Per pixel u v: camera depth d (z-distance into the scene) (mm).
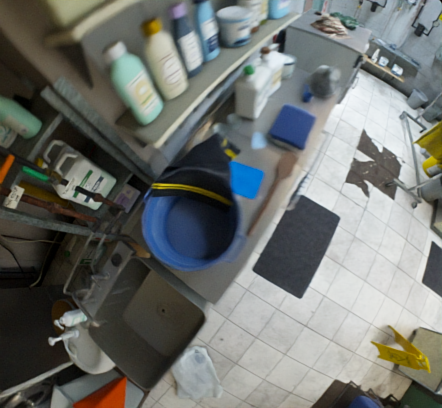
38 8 140
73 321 645
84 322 736
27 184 985
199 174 669
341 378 1105
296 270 1464
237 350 1338
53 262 1791
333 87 813
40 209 1418
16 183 350
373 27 1359
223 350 1352
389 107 1801
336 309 1319
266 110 911
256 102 774
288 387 1167
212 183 681
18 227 1236
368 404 739
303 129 793
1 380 378
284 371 1224
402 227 1401
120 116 518
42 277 1728
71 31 145
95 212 760
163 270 873
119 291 862
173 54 384
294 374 1200
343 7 1380
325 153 1727
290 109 835
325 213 1558
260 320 1393
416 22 860
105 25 288
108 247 1746
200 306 723
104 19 168
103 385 968
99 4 158
